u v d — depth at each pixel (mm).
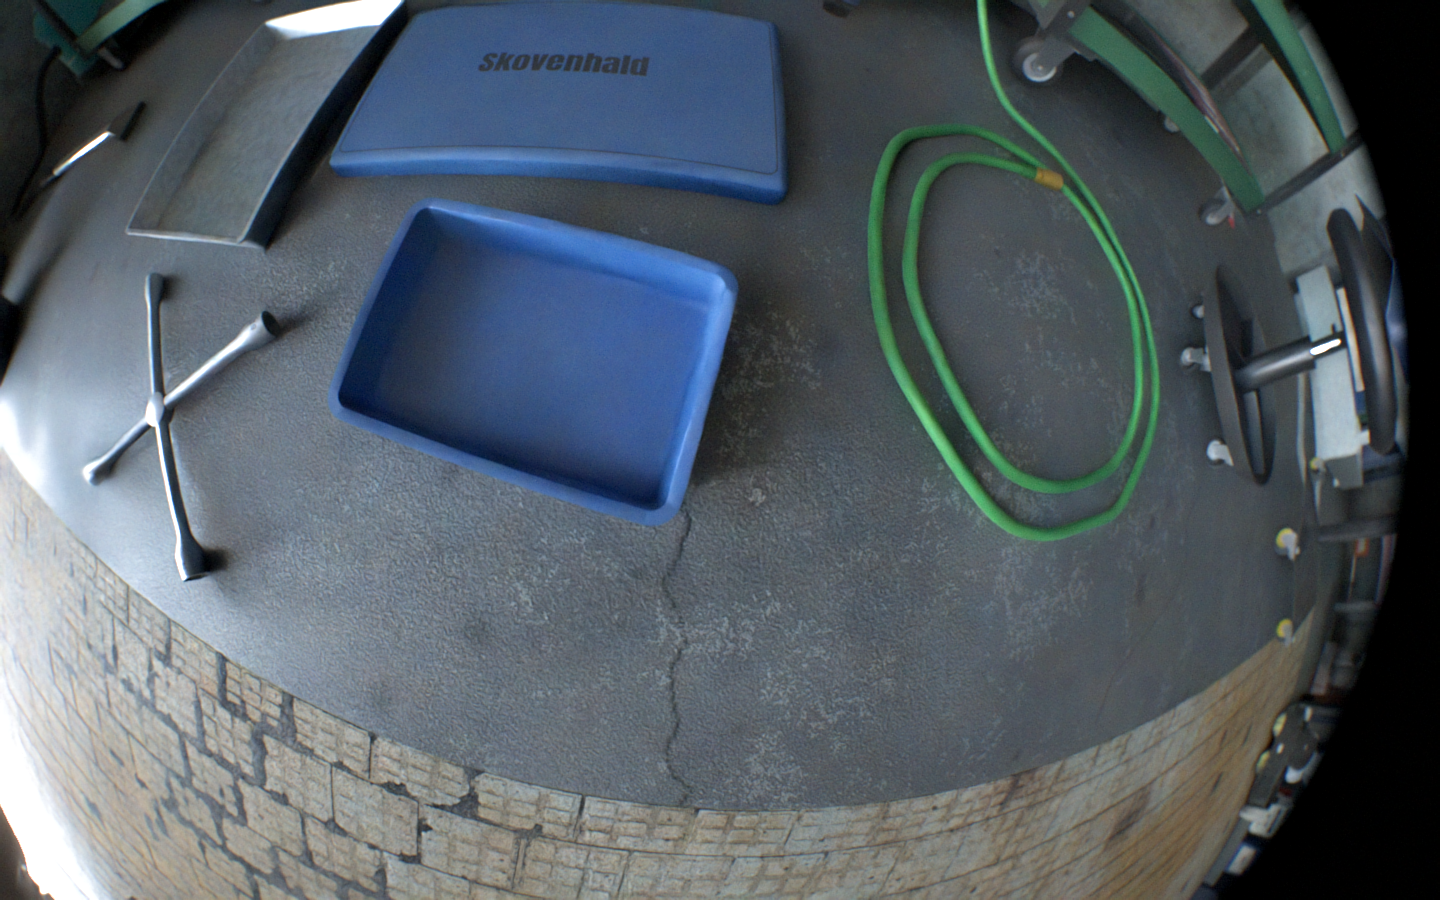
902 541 337
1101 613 312
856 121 419
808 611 327
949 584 328
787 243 387
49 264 414
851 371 364
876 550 336
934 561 333
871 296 372
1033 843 248
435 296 375
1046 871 227
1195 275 404
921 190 387
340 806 284
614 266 358
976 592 325
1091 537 330
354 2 422
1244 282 417
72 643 291
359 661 317
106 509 334
